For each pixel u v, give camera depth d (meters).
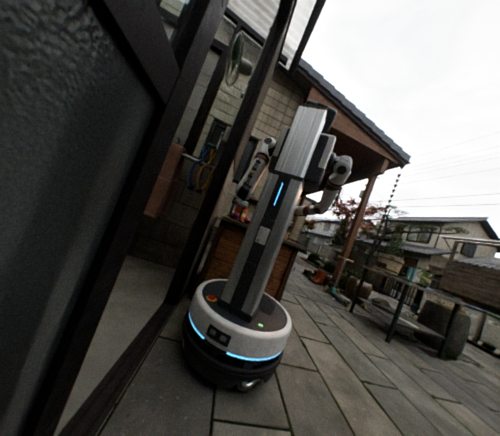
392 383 1.134
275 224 0.745
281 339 0.726
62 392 0.236
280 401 0.716
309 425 0.665
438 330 2.175
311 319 1.650
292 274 3.436
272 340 0.688
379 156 3.225
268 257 0.740
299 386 0.827
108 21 0.126
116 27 0.129
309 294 2.475
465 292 4.000
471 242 4.226
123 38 0.137
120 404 0.516
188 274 1.104
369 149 3.140
